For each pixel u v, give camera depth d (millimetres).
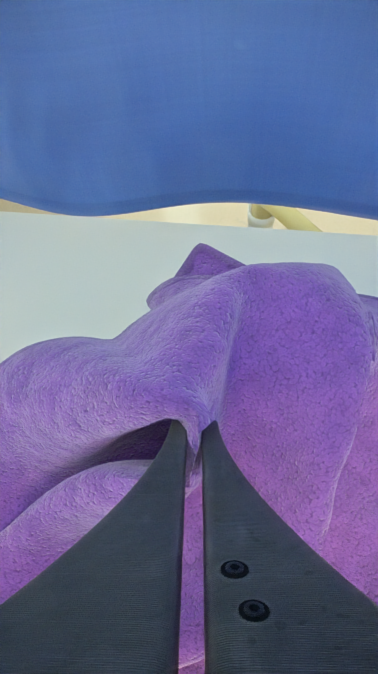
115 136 198
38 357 166
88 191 224
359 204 223
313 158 206
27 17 155
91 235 236
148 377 137
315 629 72
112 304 223
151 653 68
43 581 80
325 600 77
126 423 139
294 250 227
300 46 164
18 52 165
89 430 147
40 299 226
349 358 159
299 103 184
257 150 207
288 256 226
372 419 192
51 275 230
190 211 1153
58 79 174
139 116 191
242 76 177
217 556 87
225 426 171
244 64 173
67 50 165
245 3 154
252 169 217
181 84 180
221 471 115
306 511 154
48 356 164
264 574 82
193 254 227
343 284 171
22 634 70
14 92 180
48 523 166
